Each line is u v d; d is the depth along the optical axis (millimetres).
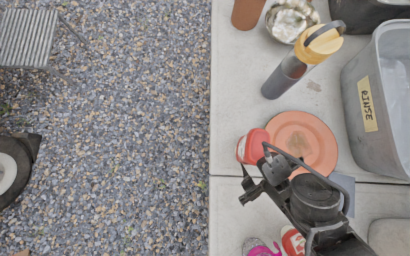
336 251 251
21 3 1585
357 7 532
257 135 385
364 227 492
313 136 532
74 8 1568
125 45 1481
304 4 598
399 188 513
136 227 1177
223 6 660
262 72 599
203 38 1488
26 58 1133
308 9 597
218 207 506
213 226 495
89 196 1222
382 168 446
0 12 1564
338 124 555
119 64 1444
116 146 1298
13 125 1339
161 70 1426
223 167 531
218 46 624
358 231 490
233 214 501
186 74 1421
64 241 1162
